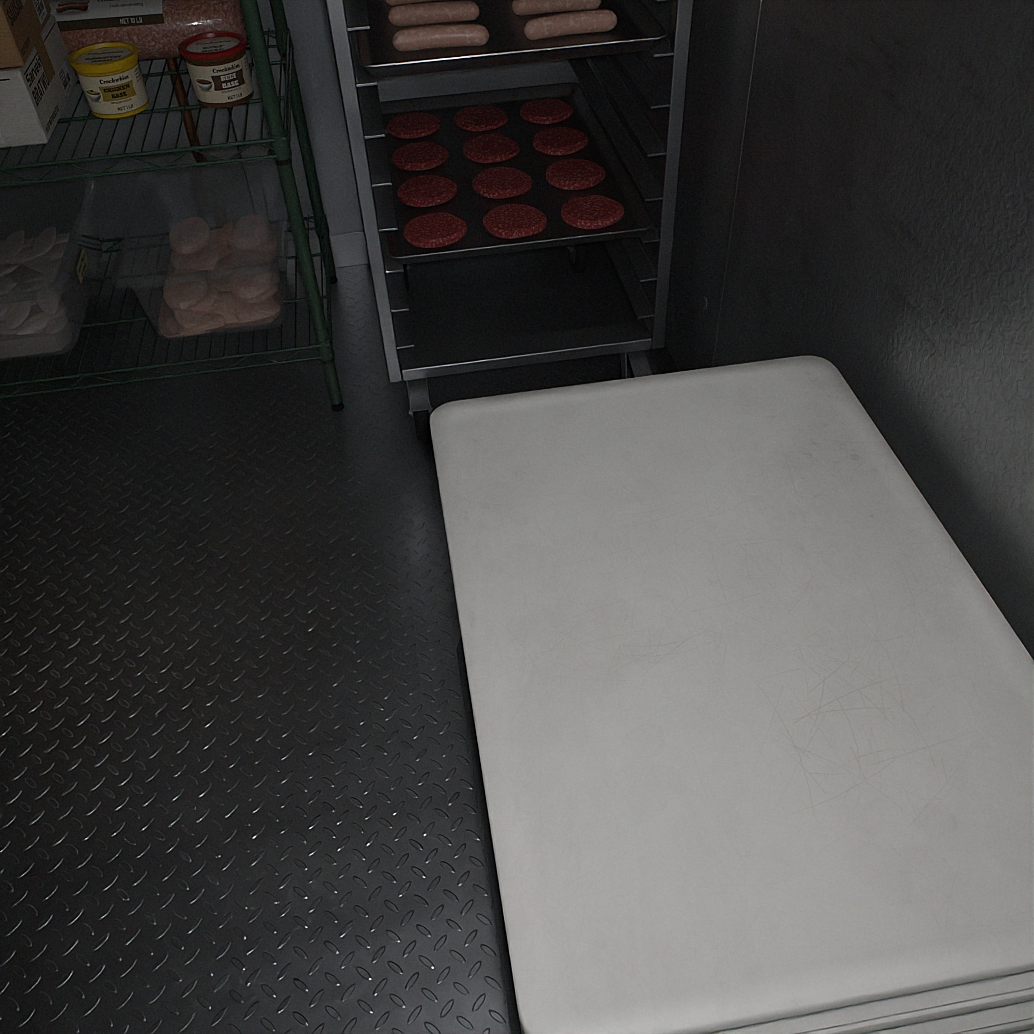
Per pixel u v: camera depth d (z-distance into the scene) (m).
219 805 1.326
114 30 1.721
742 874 0.670
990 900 0.651
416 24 1.518
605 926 0.648
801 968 0.623
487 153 1.850
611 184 1.774
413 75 2.054
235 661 1.501
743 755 0.736
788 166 1.220
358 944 1.185
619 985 0.621
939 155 0.885
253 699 1.449
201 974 1.166
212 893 1.237
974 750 0.732
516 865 0.679
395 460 1.824
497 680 0.793
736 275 1.466
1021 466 0.829
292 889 1.237
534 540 0.906
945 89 0.861
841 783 0.716
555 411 1.042
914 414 0.996
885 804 0.703
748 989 0.614
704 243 1.596
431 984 1.148
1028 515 0.829
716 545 0.893
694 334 1.725
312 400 1.966
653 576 0.868
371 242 1.544
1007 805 0.699
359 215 2.256
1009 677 0.777
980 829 0.687
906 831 0.688
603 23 1.458
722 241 1.507
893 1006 0.680
